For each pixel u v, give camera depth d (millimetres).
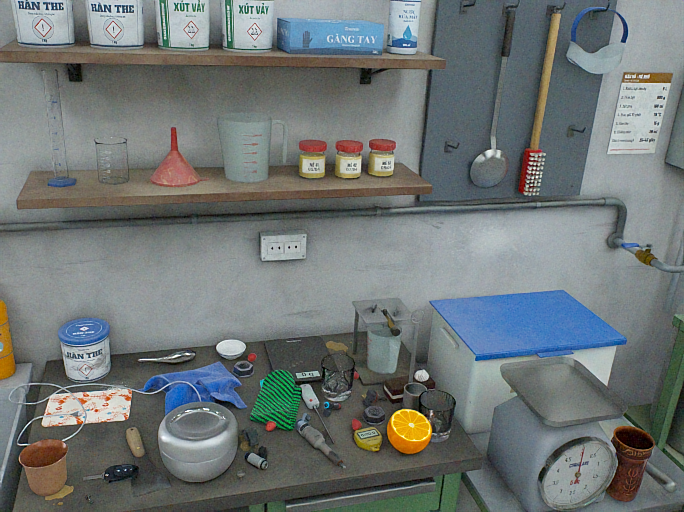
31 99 1539
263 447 1467
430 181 1870
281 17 1617
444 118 1809
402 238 1938
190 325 1863
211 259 1806
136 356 1828
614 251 2166
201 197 1505
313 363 1807
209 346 1895
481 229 1999
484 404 1766
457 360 1805
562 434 1491
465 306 1925
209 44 1584
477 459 1514
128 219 1684
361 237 1901
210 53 1419
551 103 1878
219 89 1642
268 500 1396
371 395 1656
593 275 2180
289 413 1619
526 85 1837
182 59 1383
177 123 1647
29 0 1318
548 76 1801
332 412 1639
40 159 1594
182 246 1770
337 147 1644
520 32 1774
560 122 1909
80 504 1320
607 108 1956
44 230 1659
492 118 1847
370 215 1860
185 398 1621
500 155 1845
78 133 1594
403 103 1783
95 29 1382
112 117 1601
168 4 1393
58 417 1563
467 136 1848
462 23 1722
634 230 2155
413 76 1762
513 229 2029
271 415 1575
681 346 1928
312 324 1967
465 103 1809
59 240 1678
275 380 1711
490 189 1931
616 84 1934
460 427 1609
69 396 1640
